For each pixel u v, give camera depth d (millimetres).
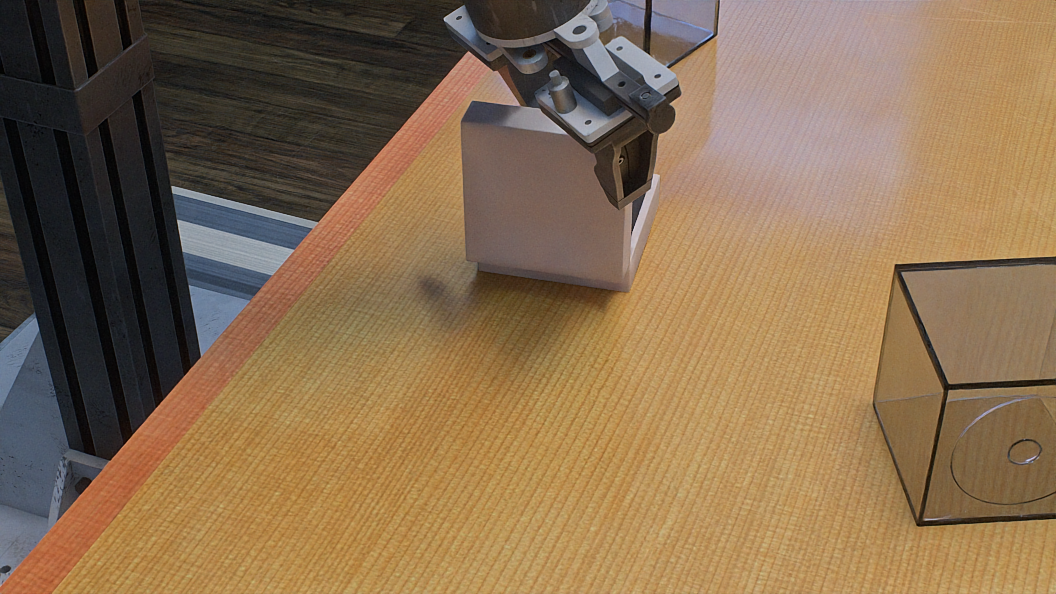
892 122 898
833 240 807
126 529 649
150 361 888
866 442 686
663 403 708
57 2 730
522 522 650
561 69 650
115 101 788
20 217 827
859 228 815
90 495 667
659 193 842
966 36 978
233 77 2400
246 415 704
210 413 705
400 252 802
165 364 894
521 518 652
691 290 774
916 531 644
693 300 768
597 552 636
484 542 641
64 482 923
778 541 640
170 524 651
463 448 686
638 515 653
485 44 693
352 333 750
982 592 617
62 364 886
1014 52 961
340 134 2266
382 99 2343
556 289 776
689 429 694
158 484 670
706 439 689
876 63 952
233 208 2111
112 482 673
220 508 658
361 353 738
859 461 677
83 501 664
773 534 643
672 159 869
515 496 662
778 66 950
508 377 723
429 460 680
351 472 674
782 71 945
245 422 701
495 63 692
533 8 630
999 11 1004
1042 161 864
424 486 667
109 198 805
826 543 639
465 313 761
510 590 621
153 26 2533
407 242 809
